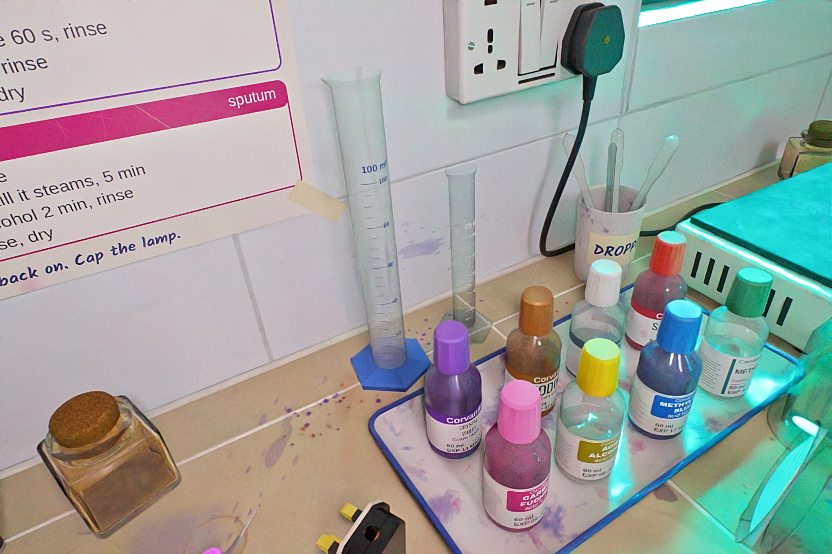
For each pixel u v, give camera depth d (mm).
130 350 407
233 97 359
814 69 706
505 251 567
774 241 456
